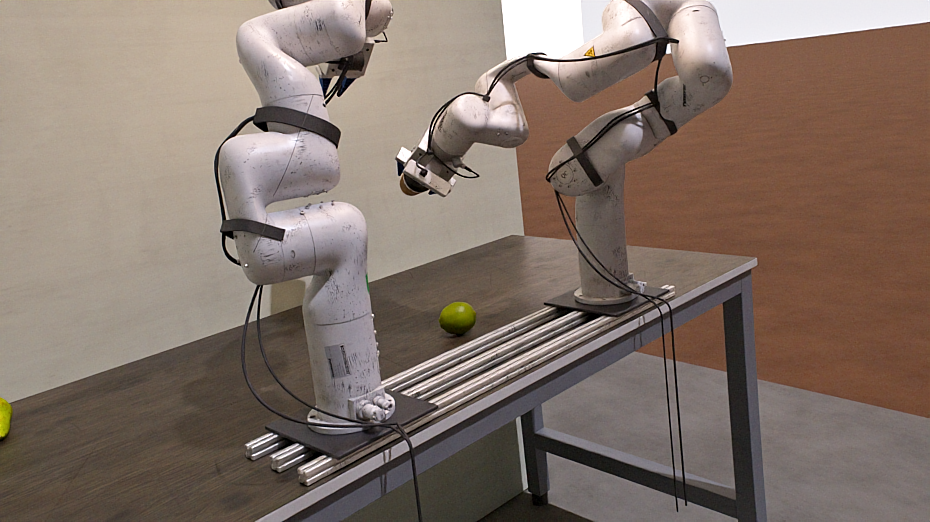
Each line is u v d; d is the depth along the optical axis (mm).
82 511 1091
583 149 1456
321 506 1087
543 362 1398
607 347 1527
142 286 1736
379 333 1650
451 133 1448
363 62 1668
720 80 1344
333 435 1148
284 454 1123
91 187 1655
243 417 1316
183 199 1780
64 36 1607
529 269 2014
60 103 1609
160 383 1516
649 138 1458
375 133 2113
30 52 1571
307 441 1139
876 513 2365
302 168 1103
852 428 2841
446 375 1333
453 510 2416
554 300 1650
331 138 1137
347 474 1100
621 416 3074
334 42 1164
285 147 1096
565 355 1423
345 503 1114
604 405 3181
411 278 2052
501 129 1446
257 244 1063
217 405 1379
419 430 1192
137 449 1251
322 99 1146
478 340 1486
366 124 2091
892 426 2836
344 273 1123
